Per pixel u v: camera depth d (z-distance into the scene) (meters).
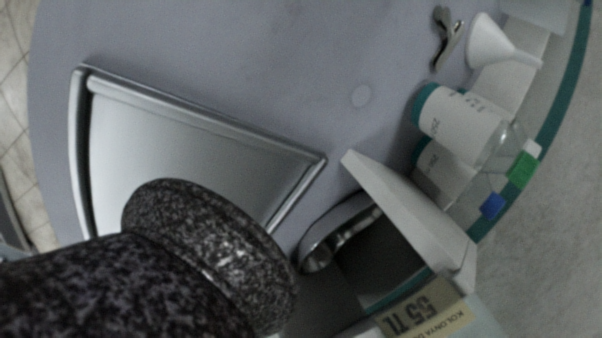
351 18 0.123
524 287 0.135
